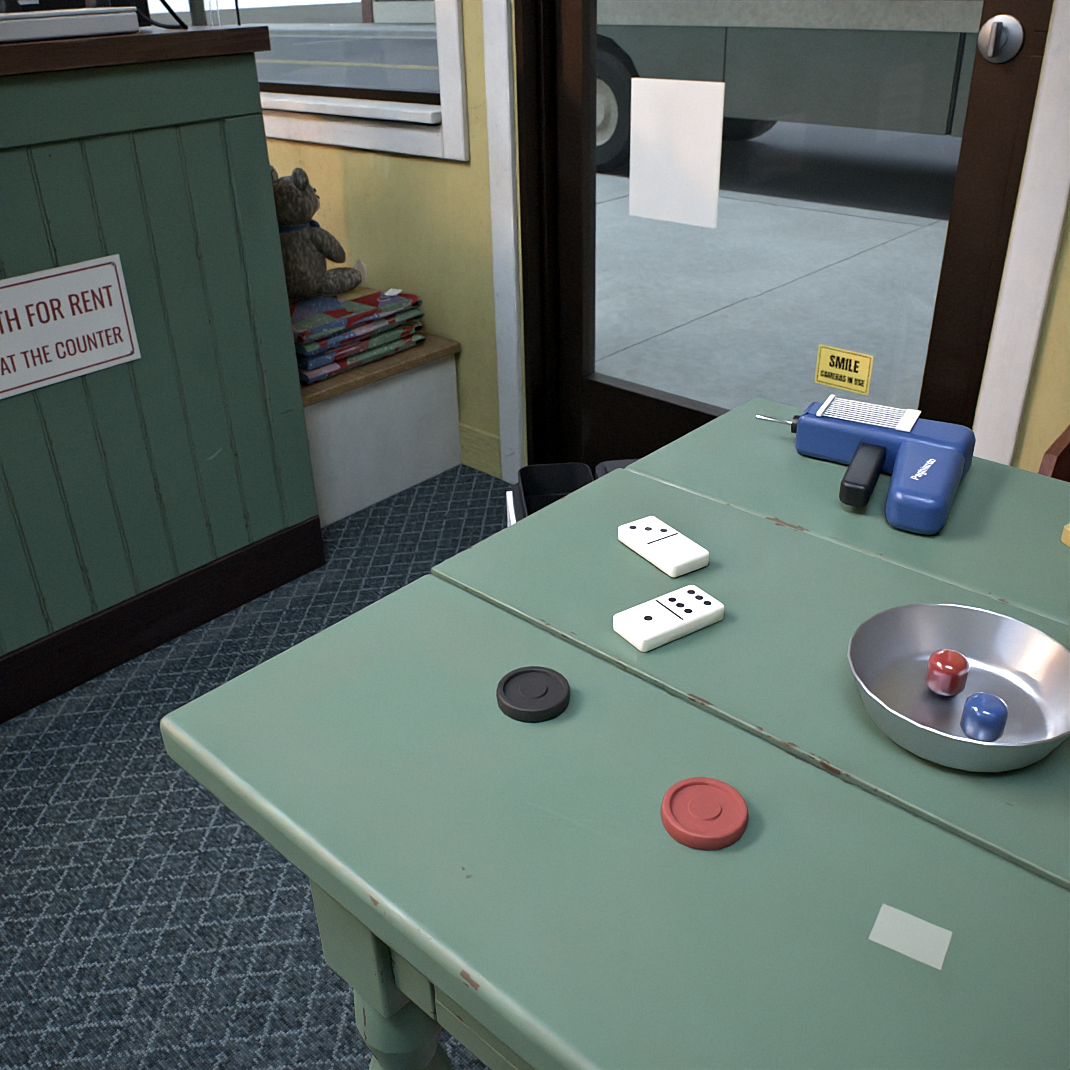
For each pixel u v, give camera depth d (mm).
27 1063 1053
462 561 509
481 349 2166
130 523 1619
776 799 358
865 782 364
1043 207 1296
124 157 1425
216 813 1376
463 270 2112
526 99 1837
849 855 334
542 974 297
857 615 458
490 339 2135
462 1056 1055
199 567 1744
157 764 1466
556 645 444
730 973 295
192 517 1704
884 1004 285
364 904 329
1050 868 326
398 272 2259
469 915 317
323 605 1831
